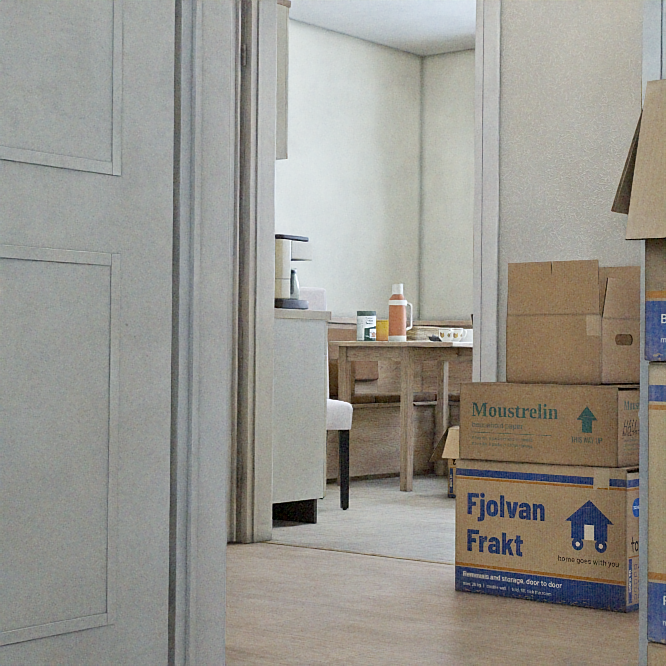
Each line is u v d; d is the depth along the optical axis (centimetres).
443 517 614.3
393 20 815.3
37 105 246.8
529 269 416.2
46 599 248.3
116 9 261.0
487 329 462.1
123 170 262.6
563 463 402.1
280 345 571.2
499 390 414.5
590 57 442.5
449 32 844.3
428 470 839.2
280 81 571.5
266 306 533.0
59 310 250.6
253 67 527.6
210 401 284.0
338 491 725.5
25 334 244.7
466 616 382.6
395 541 534.0
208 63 283.7
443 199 901.3
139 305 265.8
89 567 256.0
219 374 286.0
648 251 176.5
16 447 243.1
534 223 453.6
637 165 173.8
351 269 856.9
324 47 837.6
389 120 886.5
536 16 454.5
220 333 286.2
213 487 284.6
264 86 532.3
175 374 277.7
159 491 269.8
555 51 450.1
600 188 439.5
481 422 417.9
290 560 482.5
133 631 264.5
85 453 255.3
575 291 406.1
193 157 279.5
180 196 277.7
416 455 824.7
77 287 253.9
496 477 415.8
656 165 172.2
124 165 262.8
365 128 867.7
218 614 285.7
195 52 279.6
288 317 574.2
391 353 737.3
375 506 655.8
